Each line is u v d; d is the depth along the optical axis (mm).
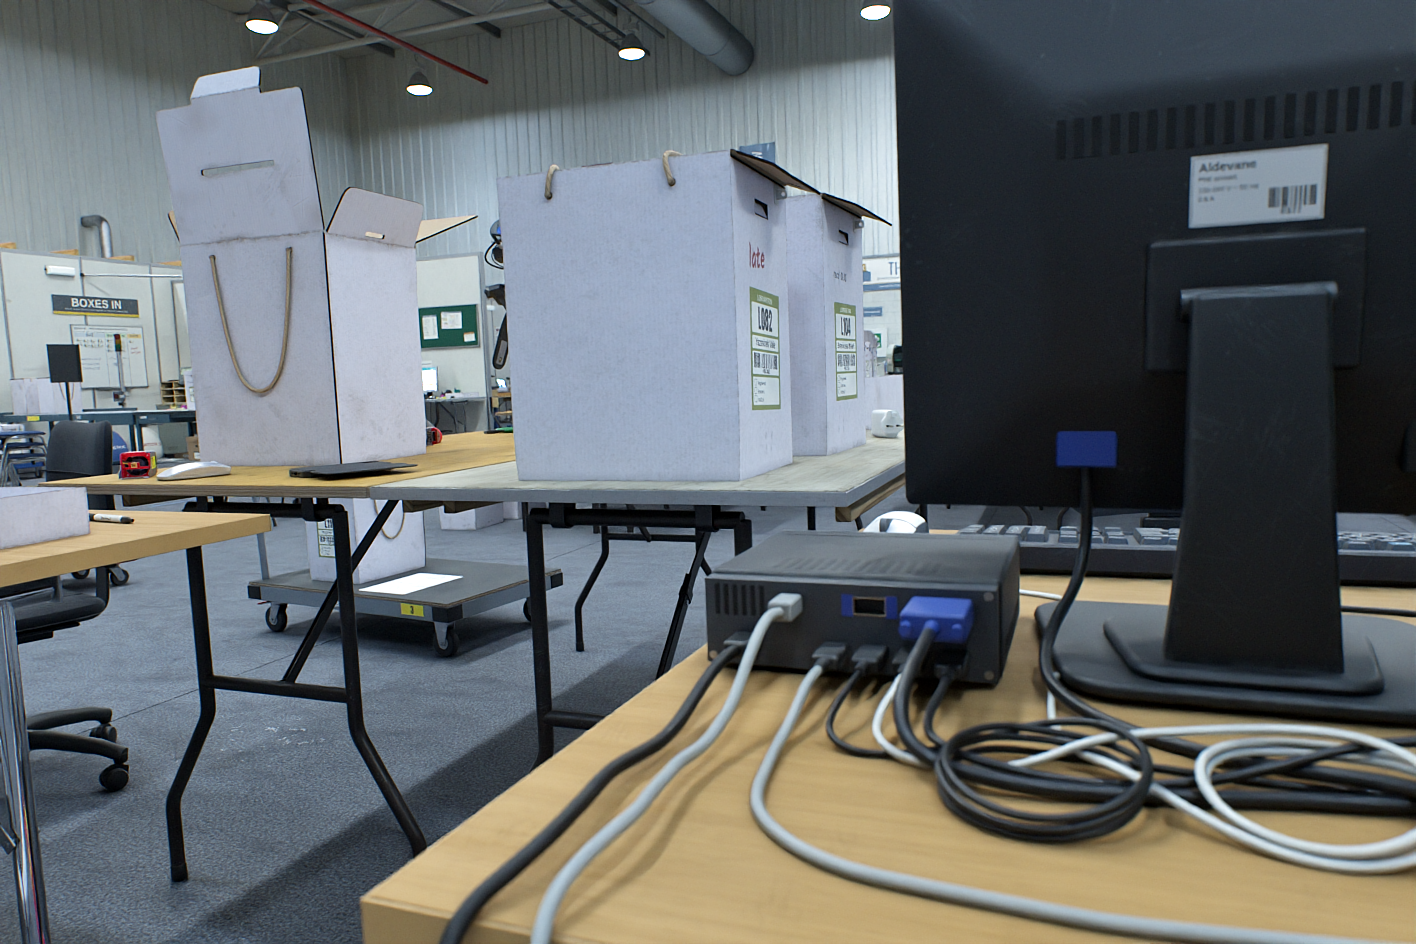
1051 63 520
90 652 3453
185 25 19861
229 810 2109
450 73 23180
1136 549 772
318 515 1589
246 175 1740
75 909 1725
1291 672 476
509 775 2241
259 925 1651
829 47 19877
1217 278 501
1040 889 325
